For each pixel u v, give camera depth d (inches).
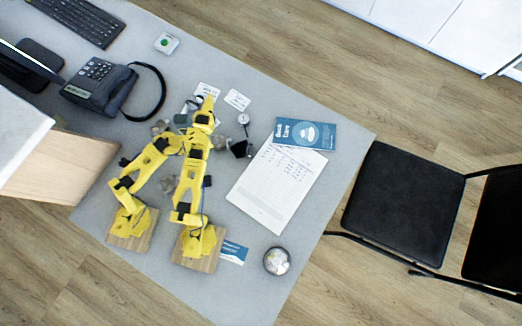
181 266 37.64
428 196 49.97
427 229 48.70
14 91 45.00
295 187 39.55
